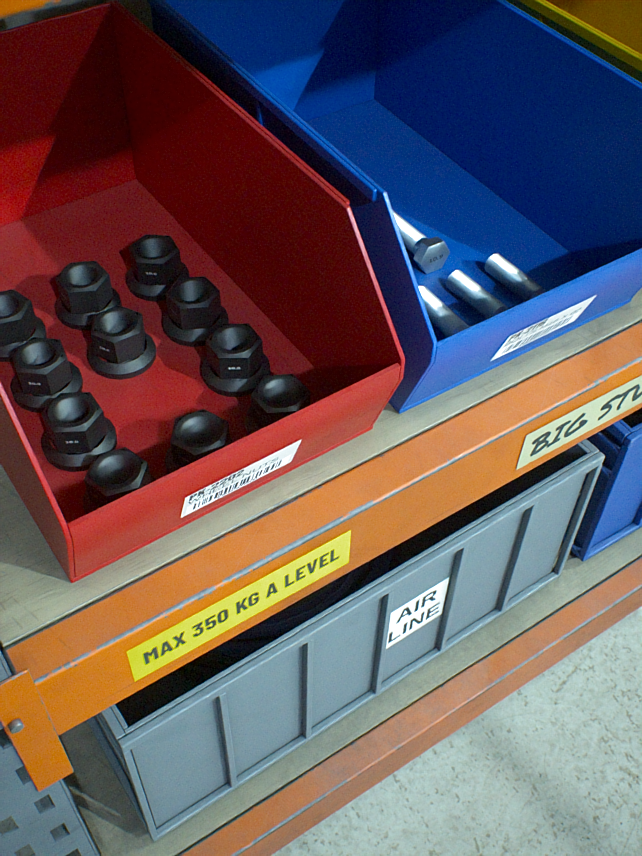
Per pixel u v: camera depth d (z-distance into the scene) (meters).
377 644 0.880
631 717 1.104
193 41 0.656
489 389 0.643
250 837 0.873
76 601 0.530
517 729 1.092
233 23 0.745
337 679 0.883
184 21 0.663
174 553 0.552
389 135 0.837
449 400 0.635
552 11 0.683
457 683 0.977
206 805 0.873
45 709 0.513
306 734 0.906
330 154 0.559
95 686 0.532
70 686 0.517
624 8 0.885
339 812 1.027
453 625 0.973
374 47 0.838
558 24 0.688
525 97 0.706
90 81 0.708
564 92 0.671
